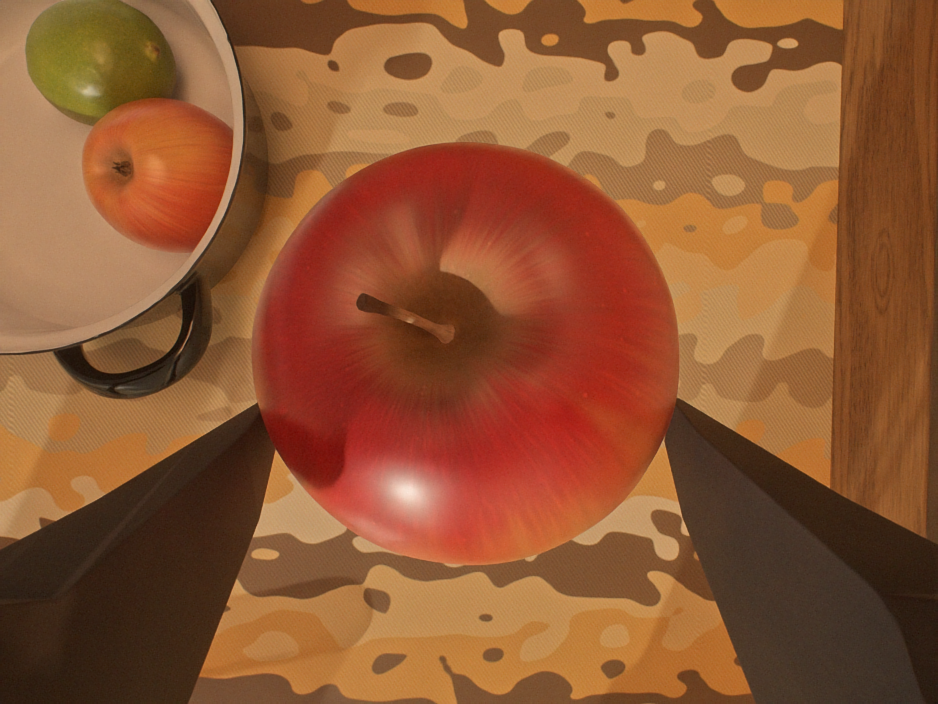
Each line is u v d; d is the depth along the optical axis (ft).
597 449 0.312
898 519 1.296
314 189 1.221
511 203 0.316
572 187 0.327
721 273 1.263
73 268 1.198
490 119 1.235
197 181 1.001
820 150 1.267
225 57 0.949
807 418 1.278
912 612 0.218
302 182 1.220
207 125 1.031
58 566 0.248
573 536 0.355
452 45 1.228
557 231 0.311
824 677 0.267
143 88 1.063
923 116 1.280
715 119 1.256
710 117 1.255
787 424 1.276
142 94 1.068
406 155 0.349
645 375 0.319
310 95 1.217
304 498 1.234
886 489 1.293
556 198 0.317
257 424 0.383
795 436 1.278
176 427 1.219
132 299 1.204
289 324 0.330
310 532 1.236
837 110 1.267
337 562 1.239
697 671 1.279
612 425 0.312
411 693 1.252
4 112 1.186
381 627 1.246
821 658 0.268
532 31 1.235
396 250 0.332
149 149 0.965
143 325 1.212
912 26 1.275
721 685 1.282
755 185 1.263
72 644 0.238
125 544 0.265
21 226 1.192
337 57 1.218
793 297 1.271
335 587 1.240
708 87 1.254
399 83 1.225
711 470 0.348
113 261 1.201
